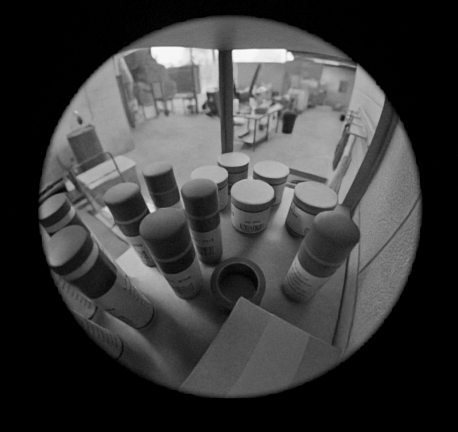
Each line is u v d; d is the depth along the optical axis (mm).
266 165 505
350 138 1143
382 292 196
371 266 264
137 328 261
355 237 193
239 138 4561
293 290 298
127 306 213
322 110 9222
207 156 4206
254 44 319
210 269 375
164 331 278
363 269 290
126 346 248
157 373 224
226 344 160
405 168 241
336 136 5533
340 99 9976
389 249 225
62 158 3146
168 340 267
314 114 8191
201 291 337
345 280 356
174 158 4149
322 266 222
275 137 5260
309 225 399
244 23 158
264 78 11676
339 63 8719
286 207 531
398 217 229
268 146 4678
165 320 293
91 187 2285
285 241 431
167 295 330
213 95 6943
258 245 423
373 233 306
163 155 4306
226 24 164
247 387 129
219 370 142
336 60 8354
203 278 359
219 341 163
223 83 509
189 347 261
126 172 2724
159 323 288
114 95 3640
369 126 510
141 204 287
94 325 193
